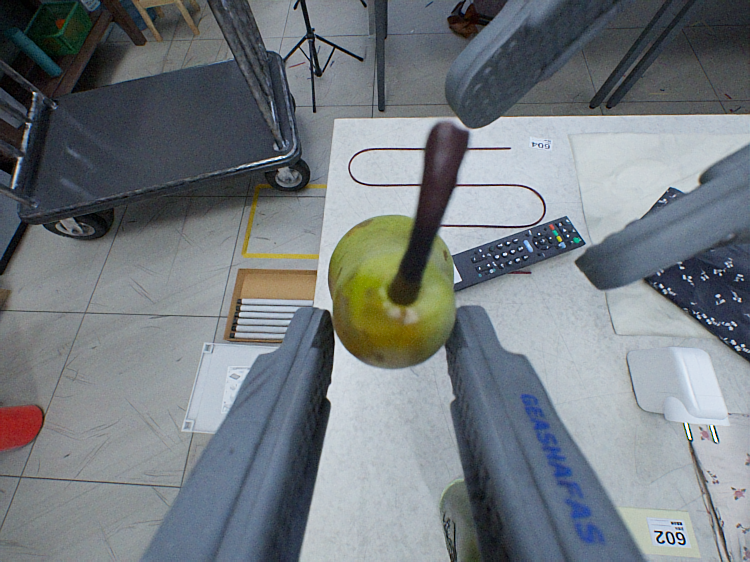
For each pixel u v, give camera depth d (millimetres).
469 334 78
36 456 1003
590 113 1423
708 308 326
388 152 439
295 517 61
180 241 1279
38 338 1152
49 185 1050
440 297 51
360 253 92
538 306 346
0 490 973
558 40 83
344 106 1518
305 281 1180
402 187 415
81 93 1216
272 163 1051
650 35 1118
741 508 263
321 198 1324
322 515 285
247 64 776
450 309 53
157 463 978
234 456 51
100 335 1145
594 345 328
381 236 111
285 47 1708
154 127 1126
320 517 284
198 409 901
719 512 265
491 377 65
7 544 919
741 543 256
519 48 80
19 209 1018
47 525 932
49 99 1175
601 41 1600
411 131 451
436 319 50
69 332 1155
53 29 1558
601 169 409
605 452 292
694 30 1596
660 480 282
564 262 364
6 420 940
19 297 1219
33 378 1098
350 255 107
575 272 359
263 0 1885
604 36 1613
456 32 1665
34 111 1103
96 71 1712
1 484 980
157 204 1355
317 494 291
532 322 340
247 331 1101
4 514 949
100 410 1046
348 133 456
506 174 415
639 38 1149
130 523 923
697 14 1640
